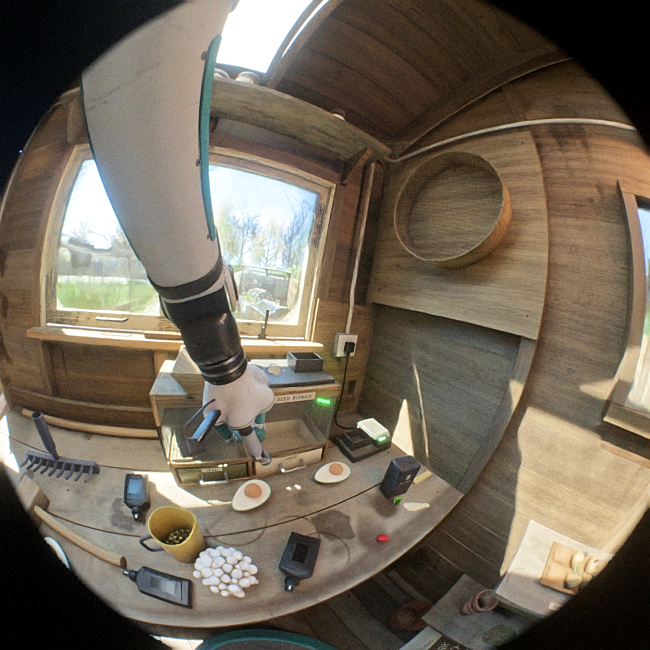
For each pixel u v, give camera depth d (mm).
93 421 316
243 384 218
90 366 359
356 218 775
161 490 275
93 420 317
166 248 85
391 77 380
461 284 520
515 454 367
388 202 767
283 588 159
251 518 304
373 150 541
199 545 175
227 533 247
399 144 666
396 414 757
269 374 454
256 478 424
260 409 228
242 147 449
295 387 442
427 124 539
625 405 122
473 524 389
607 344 201
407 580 479
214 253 123
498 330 469
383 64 325
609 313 198
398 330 785
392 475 420
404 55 271
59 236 208
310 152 602
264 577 174
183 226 82
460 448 516
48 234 162
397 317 793
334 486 449
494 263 434
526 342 370
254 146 466
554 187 276
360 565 228
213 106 312
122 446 322
